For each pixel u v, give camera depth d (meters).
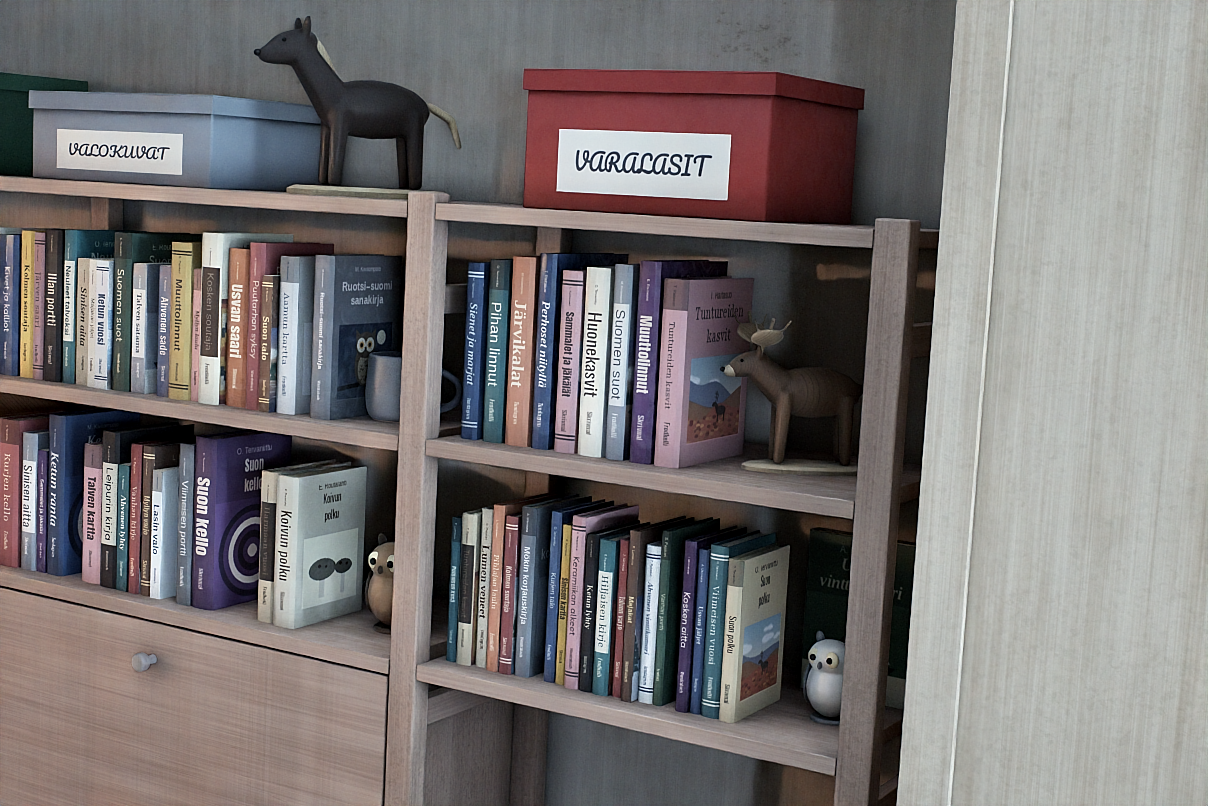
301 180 2.505
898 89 2.156
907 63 2.147
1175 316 1.623
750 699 2.046
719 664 2.019
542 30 2.408
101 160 2.449
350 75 2.581
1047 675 1.710
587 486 2.426
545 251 2.383
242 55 2.683
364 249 2.592
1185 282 1.616
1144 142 1.626
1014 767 1.734
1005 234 1.699
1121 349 1.650
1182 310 1.620
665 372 2.025
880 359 1.842
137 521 2.458
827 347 2.229
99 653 2.469
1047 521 1.699
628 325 2.048
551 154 2.081
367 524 2.628
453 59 2.487
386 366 2.273
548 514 2.154
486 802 2.434
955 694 1.753
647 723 2.022
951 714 1.757
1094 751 1.692
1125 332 1.647
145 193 2.360
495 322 2.140
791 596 2.281
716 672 2.020
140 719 2.438
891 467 1.845
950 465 1.738
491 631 2.170
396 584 2.190
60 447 2.531
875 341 1.843
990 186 1.697
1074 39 1.651
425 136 2.521
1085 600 1.686
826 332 2.228
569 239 2.387
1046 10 1.663
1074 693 1.698
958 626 1.746
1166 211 1.620
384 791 2.231
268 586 2.346
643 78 2.007
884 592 1.862
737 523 2.313
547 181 2.087
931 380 1.741
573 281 2.079
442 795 2.339
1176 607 1.642
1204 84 1.595
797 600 2.277
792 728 2.005
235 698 2.344
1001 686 1.735
